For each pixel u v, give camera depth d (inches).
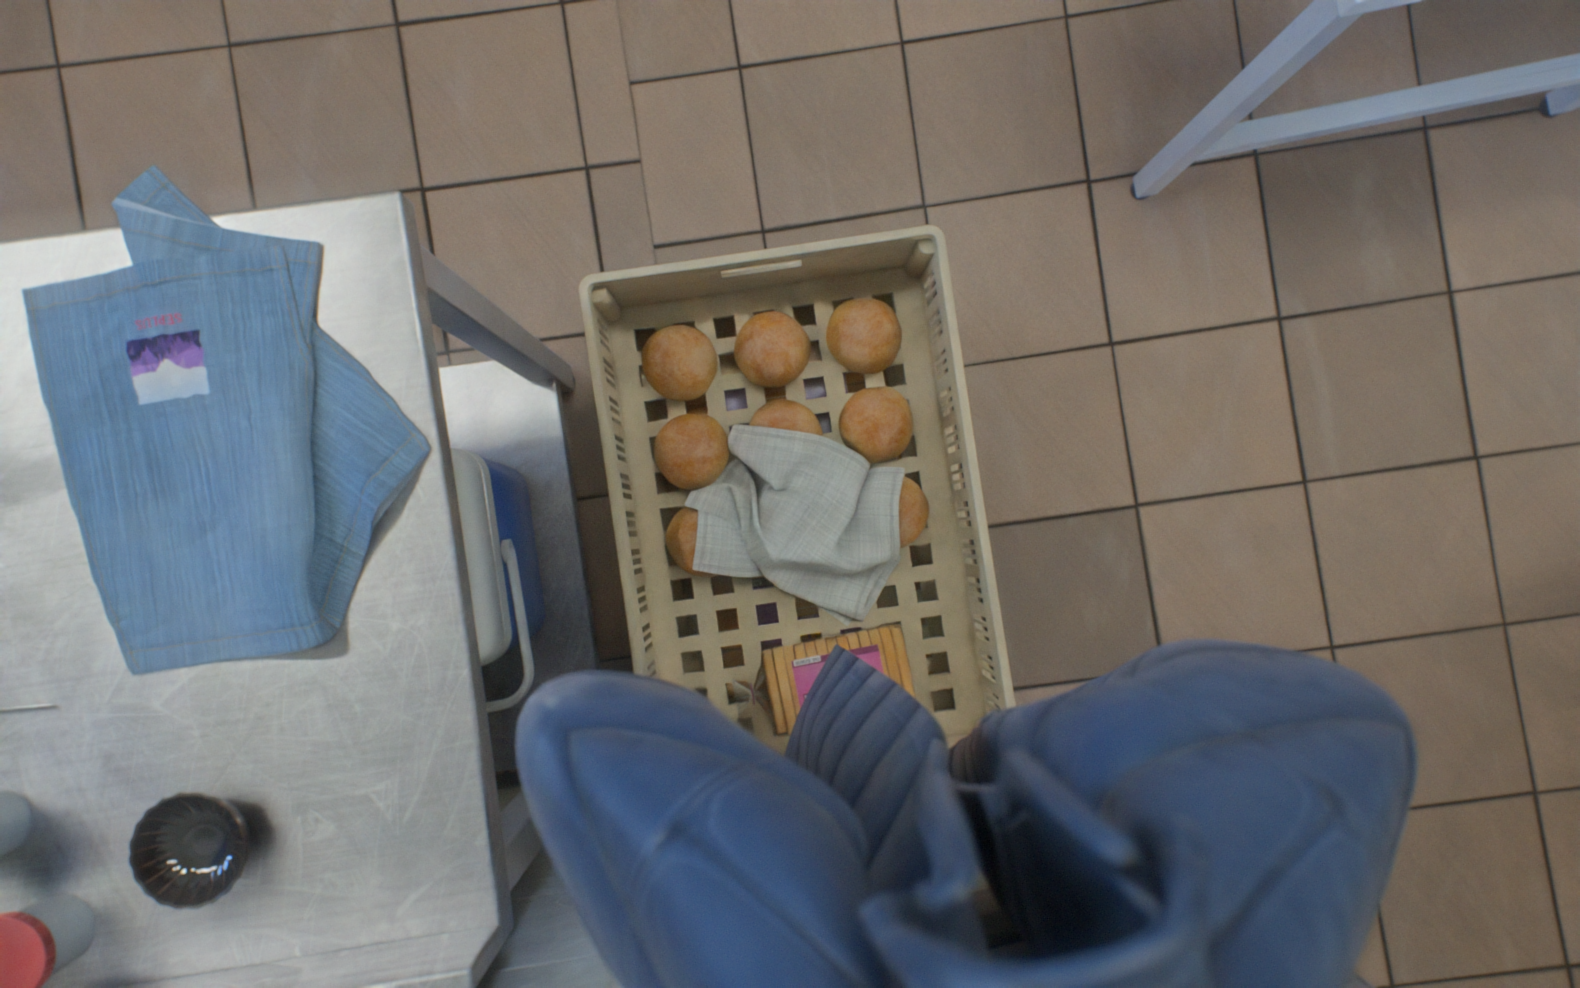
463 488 54.41
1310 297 75.55
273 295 39.58
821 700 37.45
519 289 75.60
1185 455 75.35
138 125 75.78
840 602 56.44
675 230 75.67
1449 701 74.96
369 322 39.91
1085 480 75.29
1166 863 13.21
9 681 39.63
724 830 18.44
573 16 75.94
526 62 75.91
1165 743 19.29
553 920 44.01
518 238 75.67
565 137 75.82
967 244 75.62
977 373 75.44
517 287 75.60
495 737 67.42
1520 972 74.68
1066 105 75.84
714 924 17.32
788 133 75.79
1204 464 75.34
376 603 39.69
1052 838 15.34
